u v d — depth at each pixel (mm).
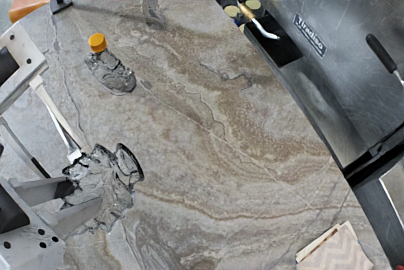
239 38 674
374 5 474
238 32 680
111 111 614
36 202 287
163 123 602
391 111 567
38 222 221
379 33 501
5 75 283
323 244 498
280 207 541
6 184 237
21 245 186
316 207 538
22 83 305
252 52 660
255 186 556
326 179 557
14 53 292
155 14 704
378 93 587
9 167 572
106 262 508
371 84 598
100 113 612
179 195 553
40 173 316
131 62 655
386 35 485
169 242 522
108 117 609
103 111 614
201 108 613
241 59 653
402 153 623
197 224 534
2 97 289
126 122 604
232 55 657
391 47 487
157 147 585
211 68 645
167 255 514
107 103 620
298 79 838
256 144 585
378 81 570
